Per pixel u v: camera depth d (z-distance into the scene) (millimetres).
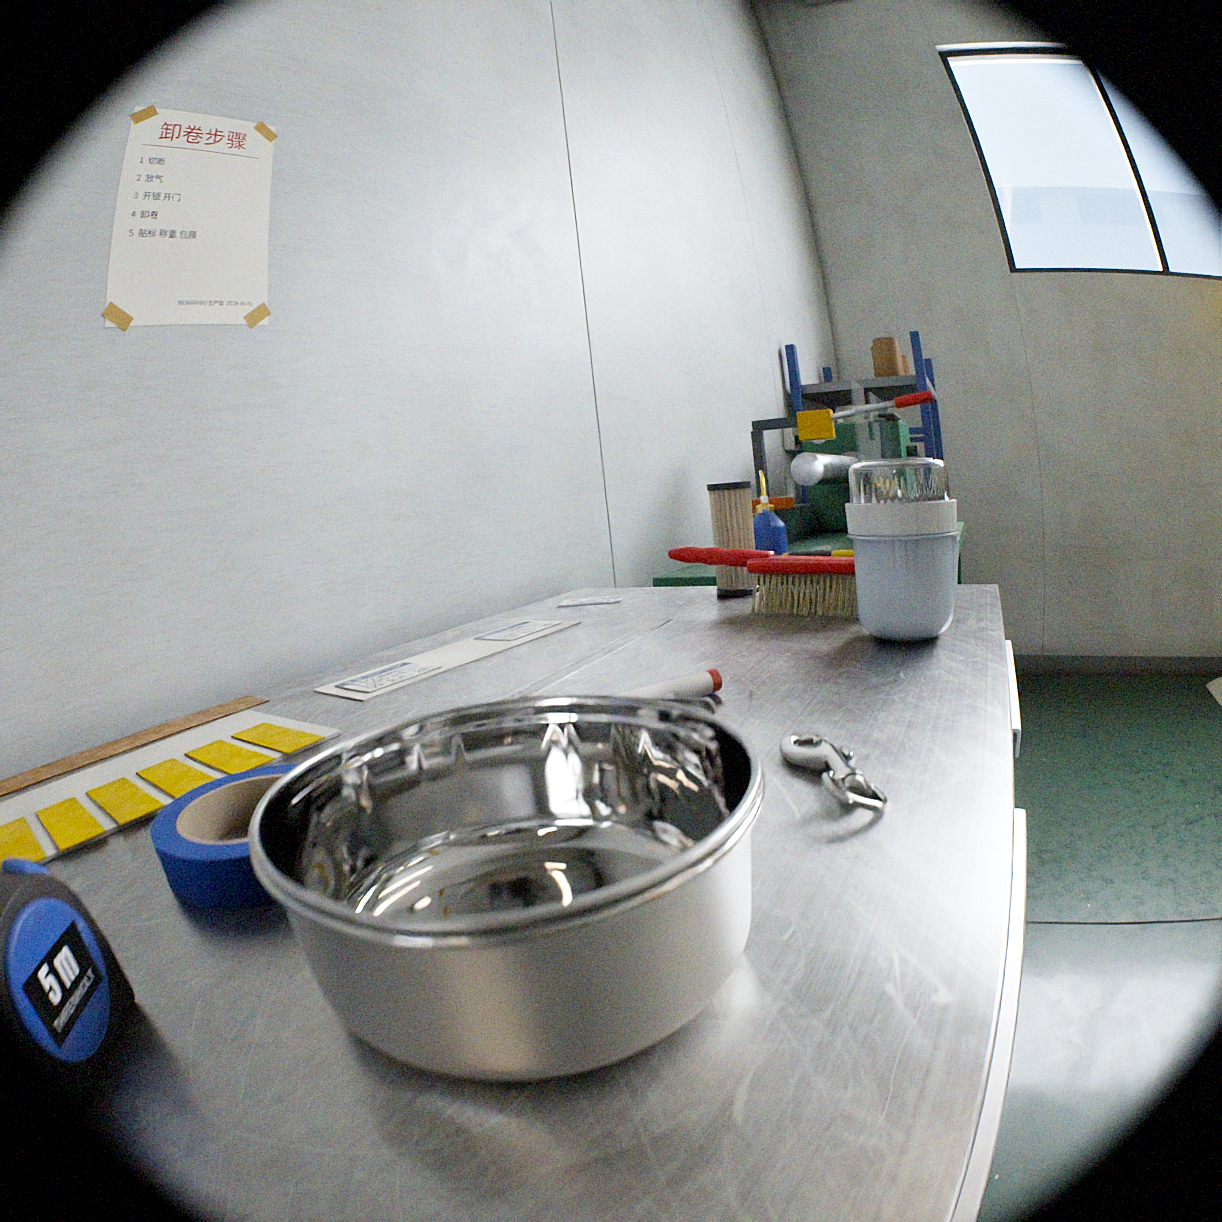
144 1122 103
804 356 2474
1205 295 1805
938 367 2737
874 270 2770
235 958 192
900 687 427
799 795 297
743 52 2218
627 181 1289
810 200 2827
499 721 270
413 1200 99
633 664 577
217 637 600
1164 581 2303
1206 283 1779
